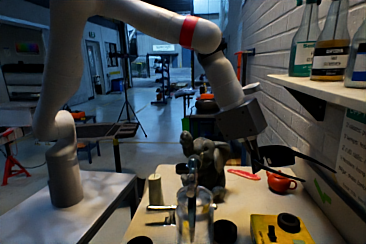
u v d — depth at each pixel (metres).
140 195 2.327
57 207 0.838
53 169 0.793
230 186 0.917
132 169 3.102
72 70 0.637
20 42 8.543
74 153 0.821
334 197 0.696
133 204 1.072
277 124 1.321
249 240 0.650
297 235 0.577
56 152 0.786
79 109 7.047
